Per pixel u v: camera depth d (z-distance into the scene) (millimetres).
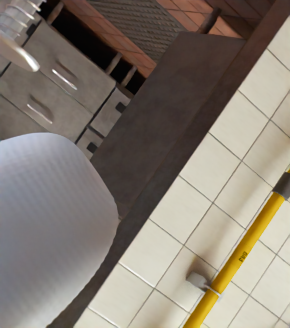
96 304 2763
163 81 3670
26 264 109
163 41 4755
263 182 2957
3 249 108
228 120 2853
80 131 5532
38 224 109
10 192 109
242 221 2948
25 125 5367
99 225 115
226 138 2862
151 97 3665
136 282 2812
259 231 2854
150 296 2844
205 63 3518
